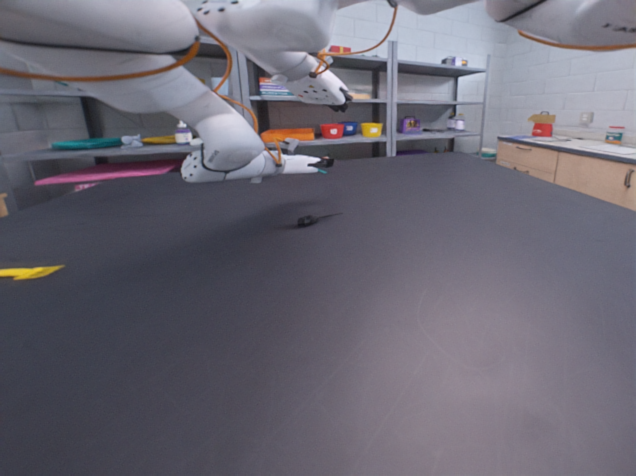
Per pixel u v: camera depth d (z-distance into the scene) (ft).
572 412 0.667
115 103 0.694
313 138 4.529
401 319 0.952
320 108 5.713
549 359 0.807
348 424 0.636
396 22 6.125
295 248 1.418
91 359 0.790
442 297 1.065
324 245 1.452
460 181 2.747
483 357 0.811
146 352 0.814
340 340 0.864
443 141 7.479
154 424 0.631
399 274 1.208
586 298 1.070
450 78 7.157
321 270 1.231
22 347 0.826
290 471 0.553
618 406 0.682
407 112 6.743
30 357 0.793
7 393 0.695
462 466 0.564
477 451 0.589
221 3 0.722
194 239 1.500
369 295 1.071
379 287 1.120
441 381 0.738
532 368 0.779
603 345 0.857
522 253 1.396
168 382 0.727
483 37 7.402
